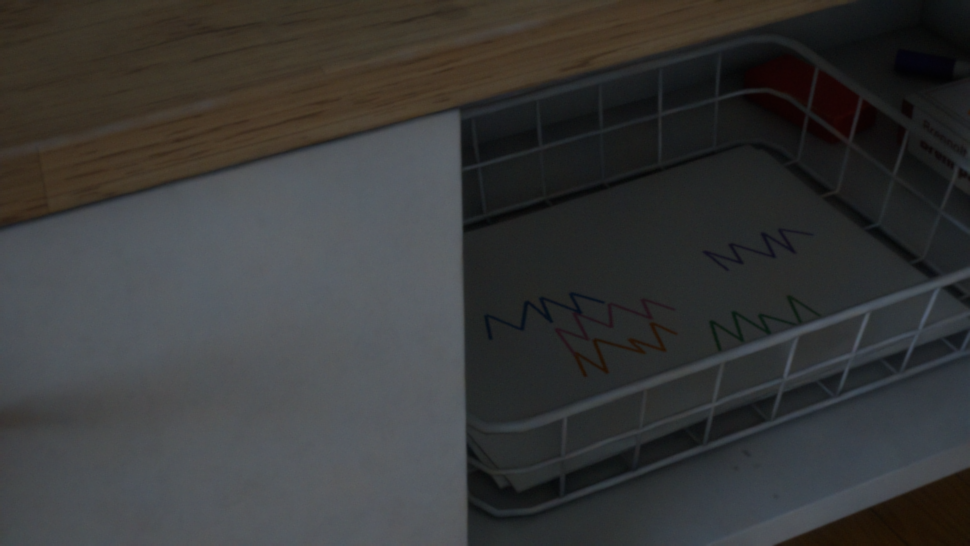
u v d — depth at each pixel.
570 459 0.831
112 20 0.564
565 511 0.812
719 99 1.057
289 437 0.613
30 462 0.565
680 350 0.899
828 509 0.823
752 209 1.007
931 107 1.050
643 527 0.803
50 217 0.522
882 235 0.997
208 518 0.614
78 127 0.508
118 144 0.513
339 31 0.556
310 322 0.590
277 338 0.587
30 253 0.525
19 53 0.546
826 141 1.080
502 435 0.846
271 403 0.600
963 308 0.927
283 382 0.598
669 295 0.939
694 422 0.853
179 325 0.565
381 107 0.550
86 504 0.585
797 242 0.979
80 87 0.528
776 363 0.890
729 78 1.150
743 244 0.978
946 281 0.843
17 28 0.560
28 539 0.582
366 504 0.648
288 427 0.610
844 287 0.943
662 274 0.955
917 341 0.906
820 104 1.080
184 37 0.554
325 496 0.636
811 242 0.979
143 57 0.543
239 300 0.571
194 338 0.570
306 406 0.609
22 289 0.530
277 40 0.551
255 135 0.533
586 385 0.876
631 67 1.019
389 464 0.643
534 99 0.996
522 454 0.834
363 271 0.589
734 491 0.823
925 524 1.030
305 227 0.568
